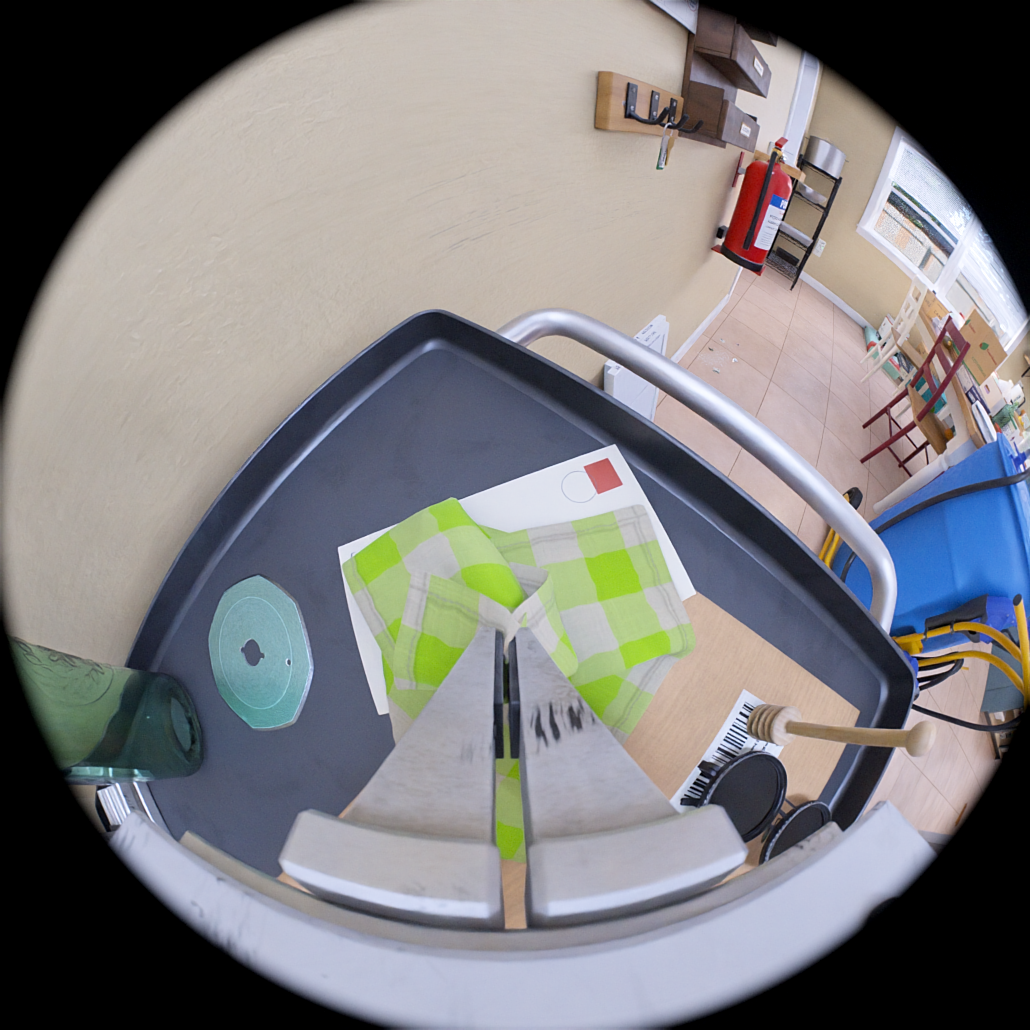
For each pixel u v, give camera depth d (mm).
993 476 209
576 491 180
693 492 179
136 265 50
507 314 357
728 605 160
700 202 497
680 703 138
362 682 147
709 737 130
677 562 162
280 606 160
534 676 71
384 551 154
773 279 1870
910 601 480
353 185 128
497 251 273
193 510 176
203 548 158
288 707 137
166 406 121
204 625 152
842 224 1211
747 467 1161
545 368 189
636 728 135
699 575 167
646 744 131
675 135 246
